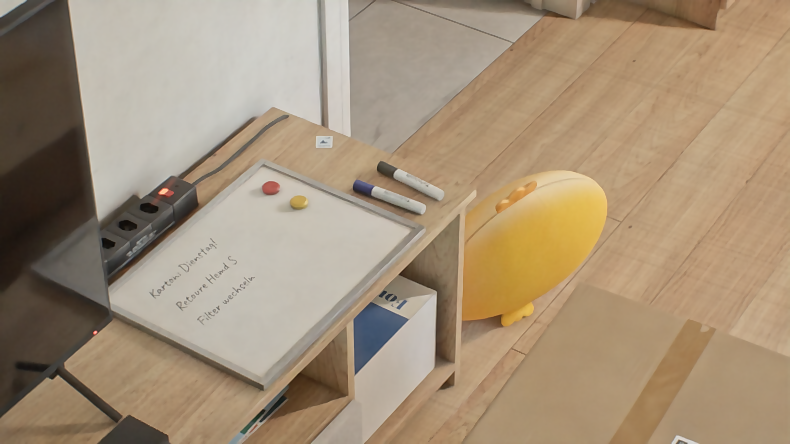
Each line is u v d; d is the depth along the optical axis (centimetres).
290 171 276.6
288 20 291.6
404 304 285.0
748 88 377.0
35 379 229.7
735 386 246.3
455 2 404.1
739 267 329.1
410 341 285.9
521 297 305.5
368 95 373.8
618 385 246.4
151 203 265.2
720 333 254.9
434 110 369.4
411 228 266.0
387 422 288.4
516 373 248.3
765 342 312.5
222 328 247.9
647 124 365.9
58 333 230.5
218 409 236.1
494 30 394.6
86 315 234.8
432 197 272.8
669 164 354.8
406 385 291.1
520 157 356.5
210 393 238.6
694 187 348.8
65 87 212.8
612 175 351.8
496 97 373.4
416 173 278.3
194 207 270.5
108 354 244.6
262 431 260.6
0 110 203.5
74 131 217.7
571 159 356.0
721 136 362.7
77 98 215.8
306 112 308.2
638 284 325.1
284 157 281.5
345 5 304.0
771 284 325.2
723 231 337.7
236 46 280.6
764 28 396.4
